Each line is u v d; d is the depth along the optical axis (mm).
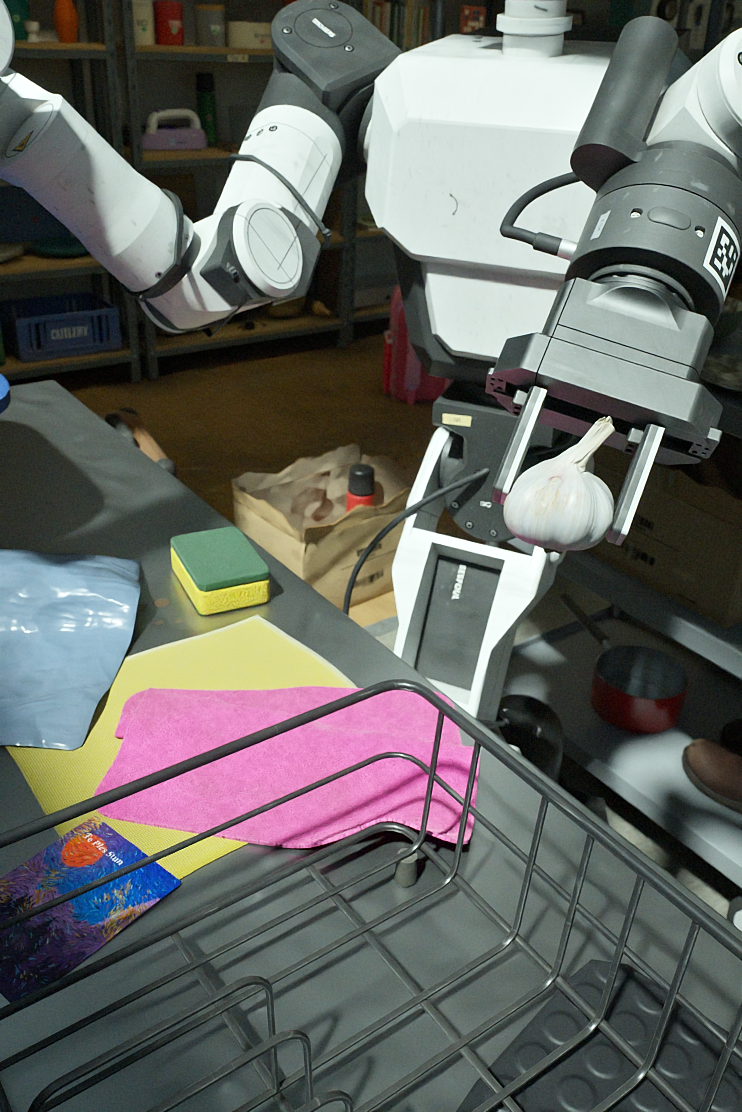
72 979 480
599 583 1610
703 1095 460
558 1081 463
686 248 501
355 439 3481
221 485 3090
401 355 3731
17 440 1142
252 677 745
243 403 3764
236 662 762
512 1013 499
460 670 1062
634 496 492
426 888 570
